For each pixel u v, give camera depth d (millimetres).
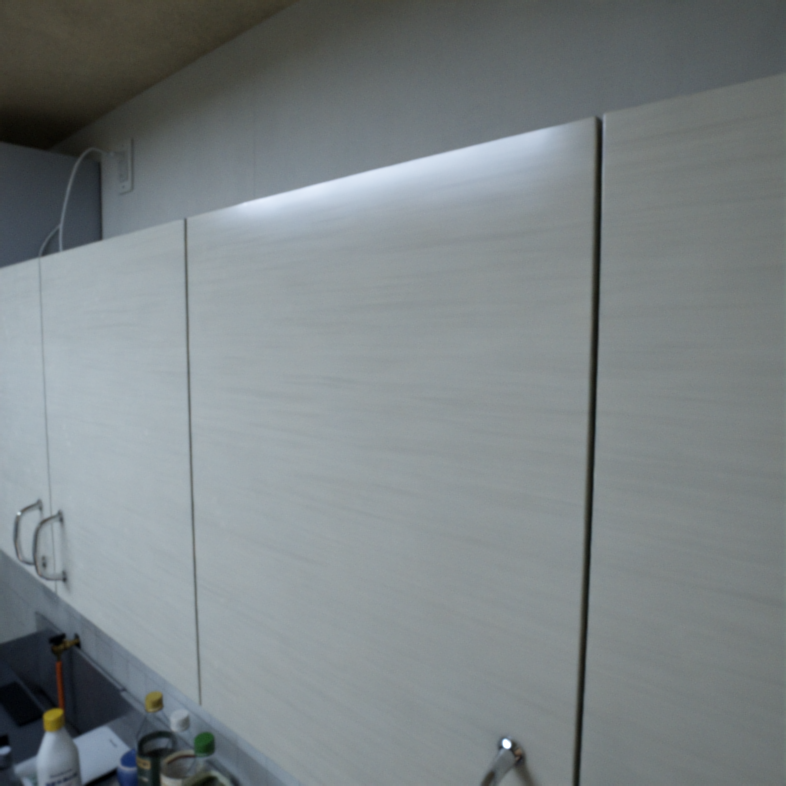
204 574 645
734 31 545
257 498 570
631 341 329
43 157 1349
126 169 1342
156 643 735
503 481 389
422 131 796
